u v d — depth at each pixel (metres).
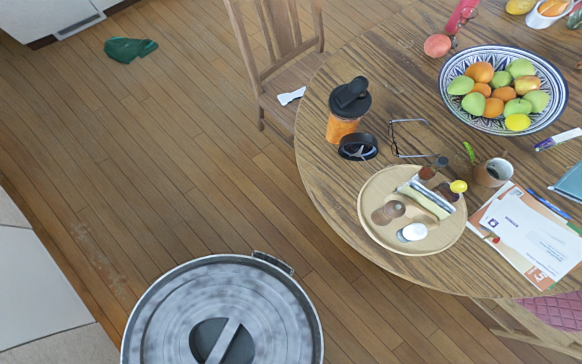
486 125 1.032
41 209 1.781
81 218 1.763
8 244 1.409
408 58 1.176
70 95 2.009
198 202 1.785
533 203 0.997
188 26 2.169
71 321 1.354
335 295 1.627
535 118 1.039
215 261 0.965
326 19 2.175
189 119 1.948
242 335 0.932
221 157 1.868
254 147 1.886
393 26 1.222
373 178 0.998
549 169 1.037
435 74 1.153
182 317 0.919
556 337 1.150
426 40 1.136
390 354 1.541
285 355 0.885
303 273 1.661
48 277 1.445
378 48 1.191
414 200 0.876
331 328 1.579
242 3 2.227
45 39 2.093
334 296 1.625
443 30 1.214
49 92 2.017
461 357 1.535
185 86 2.021
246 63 1.304
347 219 0.992
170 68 2.064
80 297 1.635
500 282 0.930
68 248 1.713
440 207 0.815
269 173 1.835
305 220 1.747
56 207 1.784
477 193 1.014
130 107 1.977
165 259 1.690
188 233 1.732
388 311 1.601
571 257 0.942
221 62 2.074
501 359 1.533
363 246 0.966
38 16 1.918
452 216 0.958
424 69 1.160
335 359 1.537
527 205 0.995
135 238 1.726
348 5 2.212
